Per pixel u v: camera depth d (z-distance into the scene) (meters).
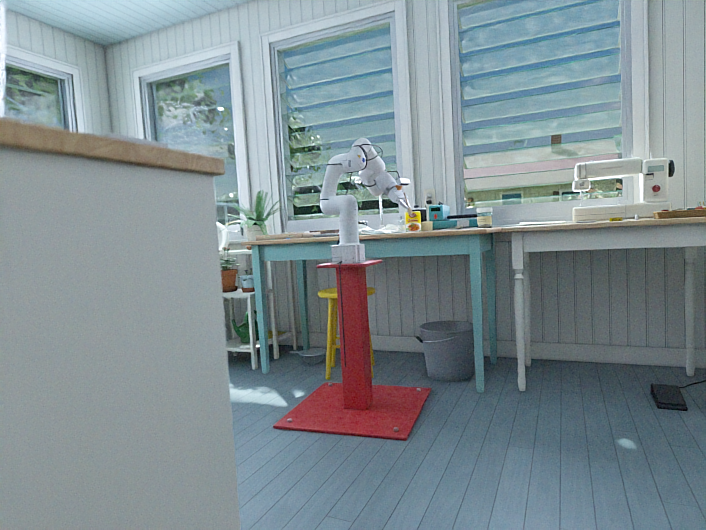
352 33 2.965
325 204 1.960
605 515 1.184
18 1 2.981
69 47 3.456
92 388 0.448
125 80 3.662
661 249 2.313
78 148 0.430
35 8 3.078
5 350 0.379
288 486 1.406
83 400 0.440
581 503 1.240
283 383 2.398
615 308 2.417
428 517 1.217
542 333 2.573
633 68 2.279
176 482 0.542
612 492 1.282
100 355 0.457
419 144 2.759
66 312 0.427
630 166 2.044
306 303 2.990
